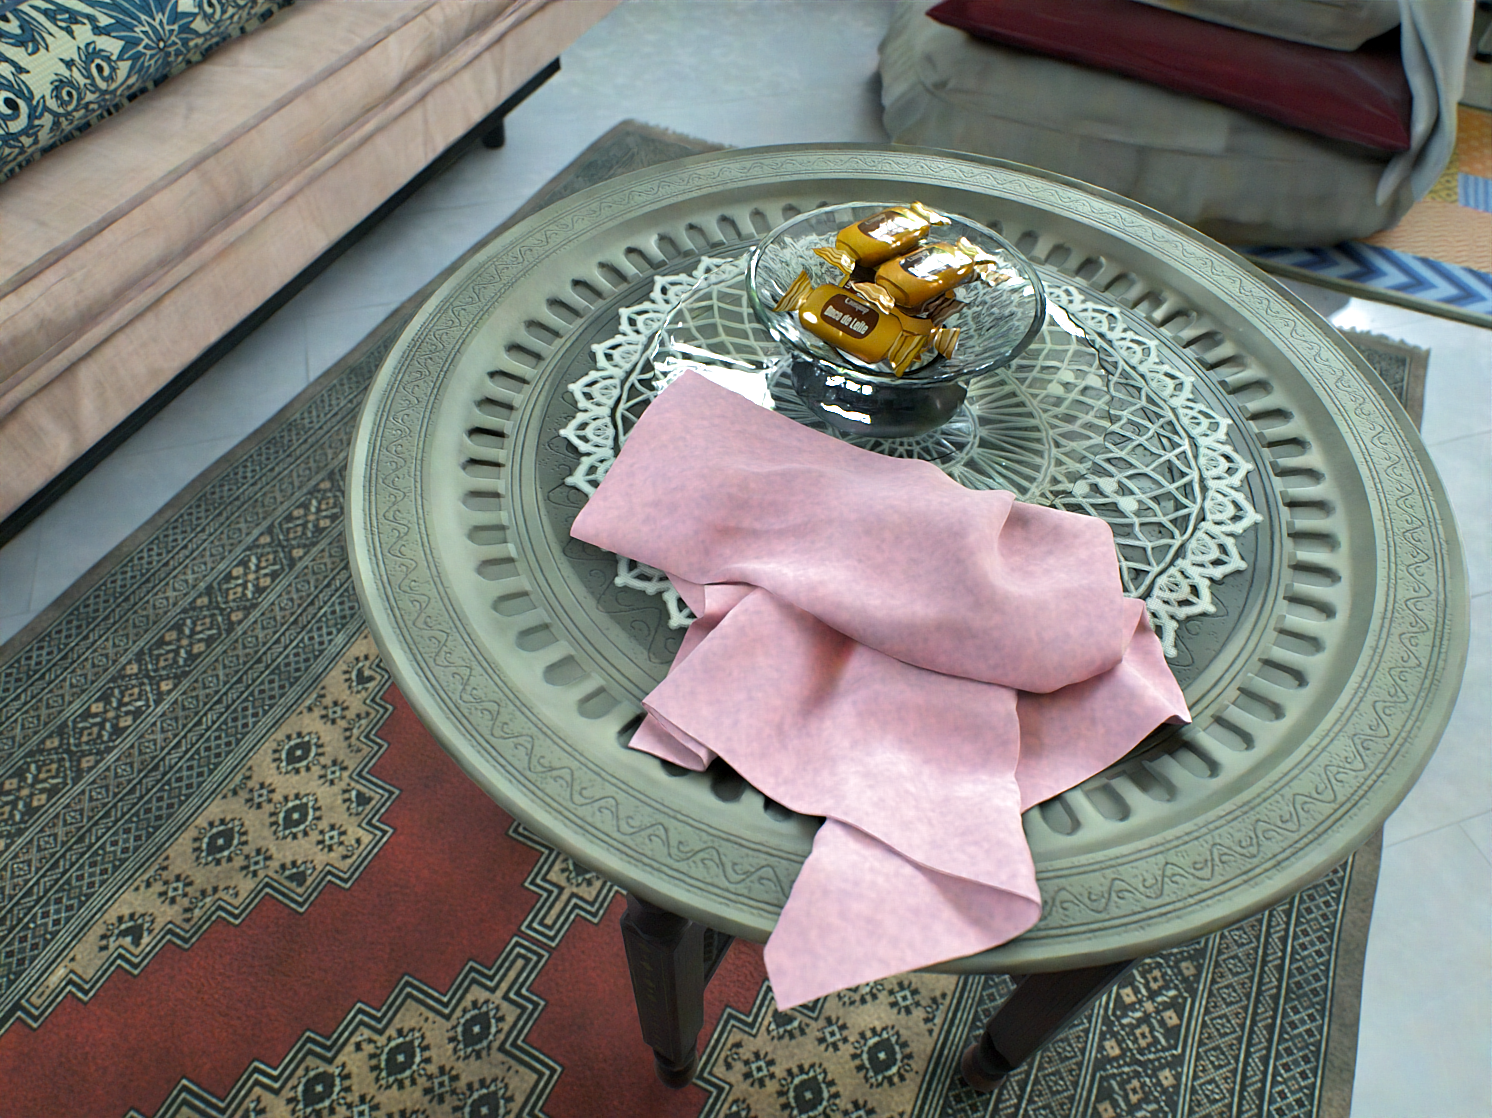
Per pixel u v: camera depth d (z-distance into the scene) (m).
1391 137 1.259
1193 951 0.842
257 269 1.006
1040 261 0.645
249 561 1.066
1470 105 1.801
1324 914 0.866
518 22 1.263
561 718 0.413
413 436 0.503
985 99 1.435
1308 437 0.540
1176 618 0.471
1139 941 0.353
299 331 1.312
